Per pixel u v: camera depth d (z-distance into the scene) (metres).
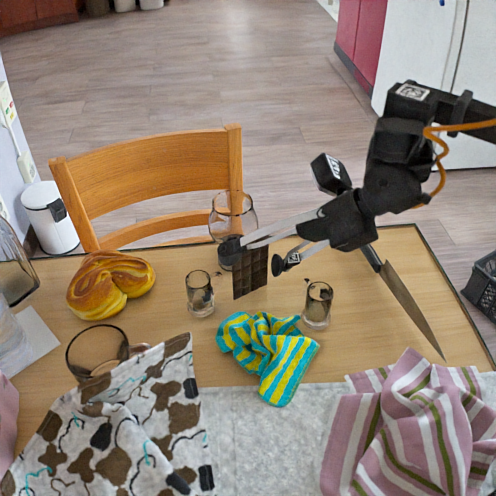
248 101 2.900
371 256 0.789
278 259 0.736
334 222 0.560
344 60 3.219
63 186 0.895
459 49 1.795
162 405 0.607
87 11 4.449
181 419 0.588
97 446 0.556
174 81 3.147
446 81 1.889
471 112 0.479
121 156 0.937
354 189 0.552
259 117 2.739
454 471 0.495
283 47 3.610
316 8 4.459
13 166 1.737
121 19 4.311
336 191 0.586
